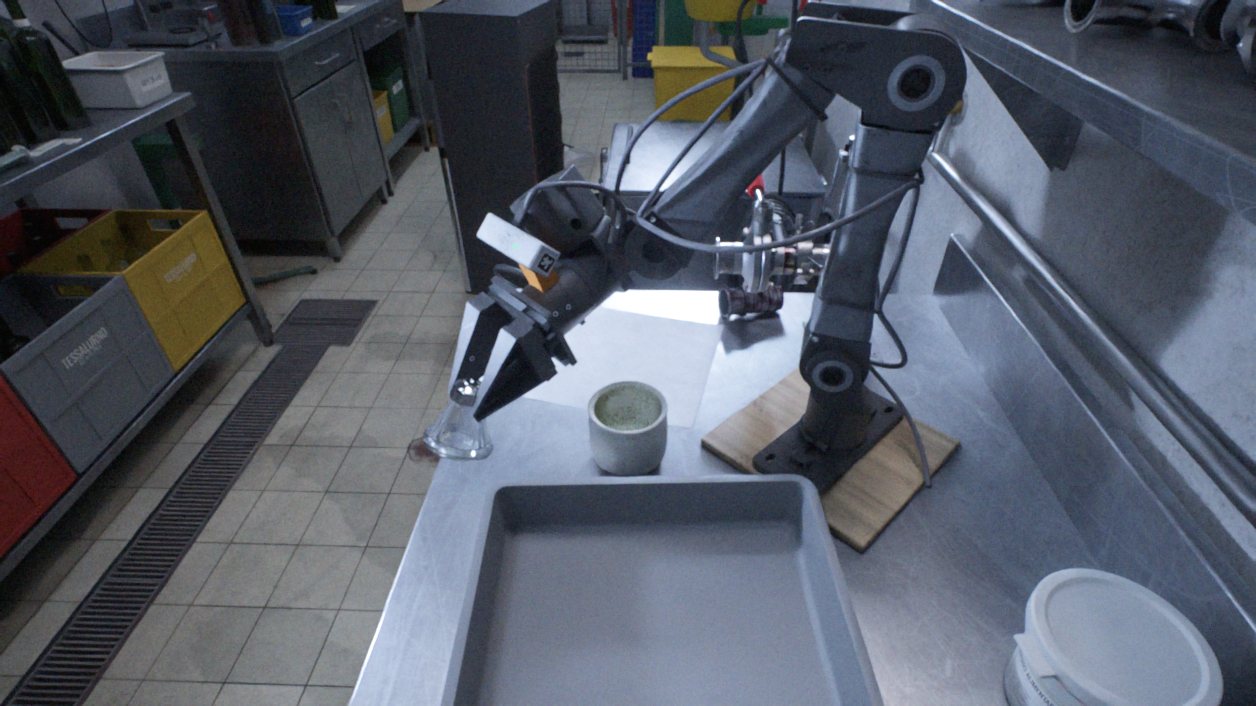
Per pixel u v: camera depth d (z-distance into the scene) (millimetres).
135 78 1752
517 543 613
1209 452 499
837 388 624
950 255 908
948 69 445
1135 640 441
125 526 1753
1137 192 611
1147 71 436
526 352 601
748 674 514
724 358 848
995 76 683
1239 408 501
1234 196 316
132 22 2542
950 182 943
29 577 1628
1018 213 812
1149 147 371
